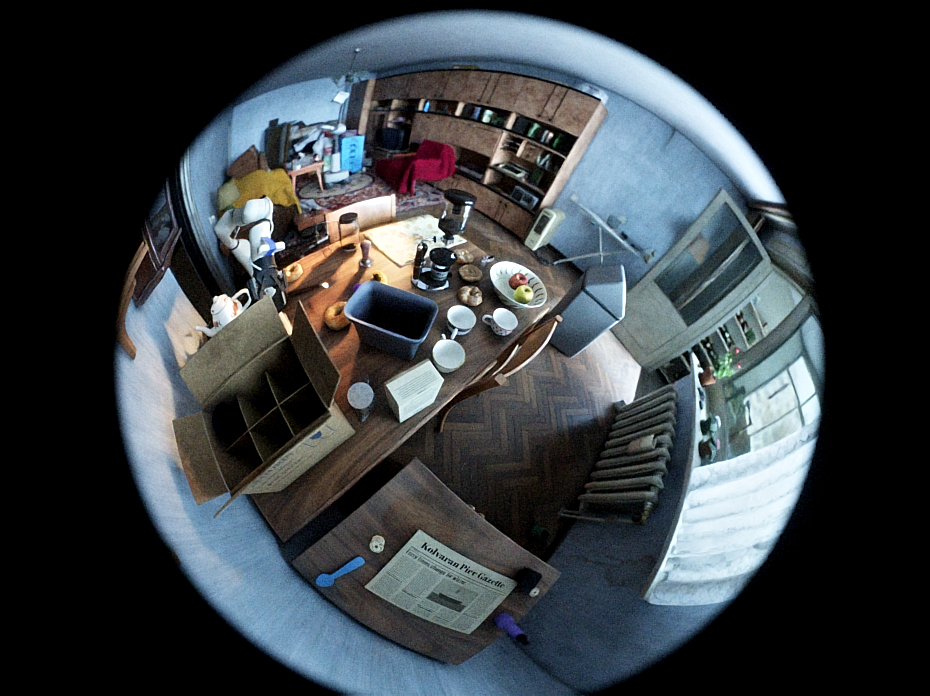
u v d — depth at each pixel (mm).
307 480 374
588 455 1454
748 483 194
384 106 2110
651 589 267
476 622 272
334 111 1927
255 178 831
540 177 1984
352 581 270
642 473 874
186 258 930
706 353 1586
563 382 1691
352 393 438
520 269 817
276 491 312
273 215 1253
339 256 690
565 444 1445
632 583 408
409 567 327
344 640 118
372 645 148
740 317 1055
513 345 917
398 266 739
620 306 1234
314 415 427
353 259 700
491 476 1213
